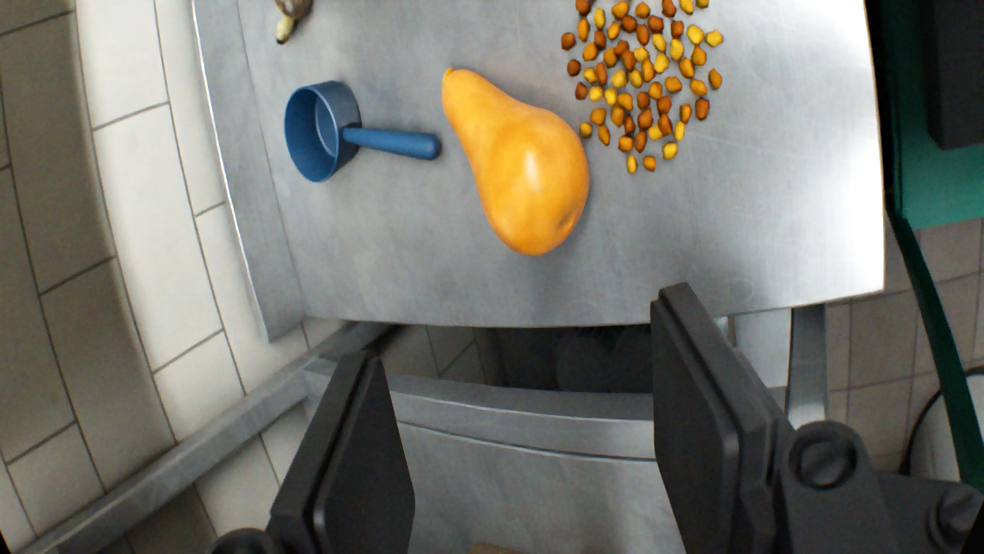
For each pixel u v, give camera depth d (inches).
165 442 15.77
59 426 12.04
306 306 21.64
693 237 11.10
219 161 19.20
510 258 14.32
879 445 36.43
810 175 9.19
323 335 23.20
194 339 17.74
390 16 15.09
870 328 36.29
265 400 18.56
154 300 16.51
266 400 18.60
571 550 13.28
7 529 8.89
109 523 11.87
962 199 23.40
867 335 36.55
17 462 10.10
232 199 19.36
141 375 15.48
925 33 22.99
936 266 31.19
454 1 13.64
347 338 22.55
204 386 17.75
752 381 2.23
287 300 20.99
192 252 18.25
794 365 9.99
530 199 10.55
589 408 12.33
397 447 3.58
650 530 11.48
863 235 8.60
